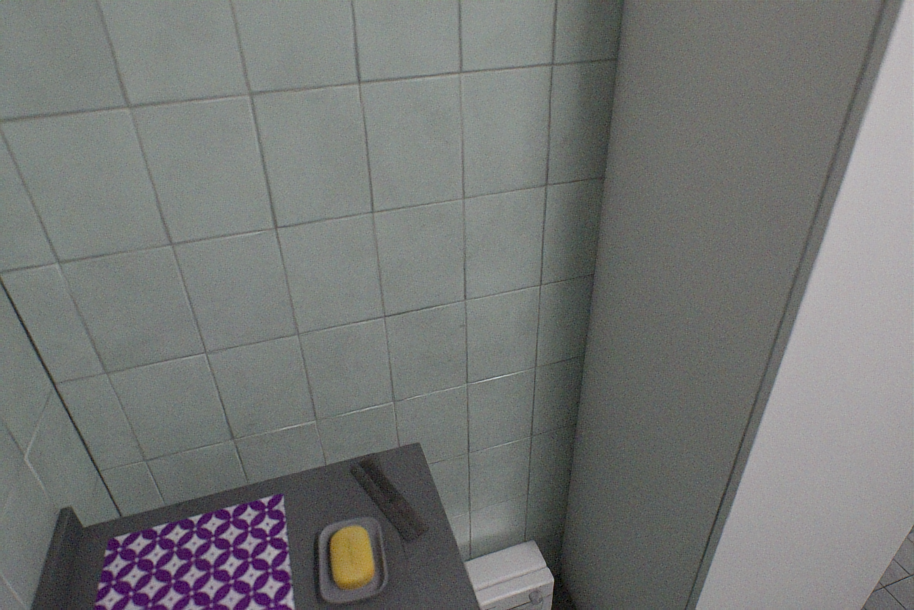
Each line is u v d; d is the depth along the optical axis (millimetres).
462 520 1422
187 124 791
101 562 833
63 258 825
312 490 935
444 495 1352
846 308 715
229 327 963
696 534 975
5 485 727
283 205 891
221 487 1128
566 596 1643
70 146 758
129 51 727
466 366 1177
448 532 866
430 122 900
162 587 798
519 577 1434
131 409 980
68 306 861
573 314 1197
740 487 853
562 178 1026
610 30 918
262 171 855
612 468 1233
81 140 759
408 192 946
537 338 1201
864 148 586
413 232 986
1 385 762
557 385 1288
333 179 896
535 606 1470
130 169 796
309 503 914
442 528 872
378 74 839
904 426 929
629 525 1205
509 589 1407
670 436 998
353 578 769
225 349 984
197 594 789
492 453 1332
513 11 855
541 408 1309
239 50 768
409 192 947
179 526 880
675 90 822
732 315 797
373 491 927
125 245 844
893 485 1032
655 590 1147
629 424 1129
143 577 811
